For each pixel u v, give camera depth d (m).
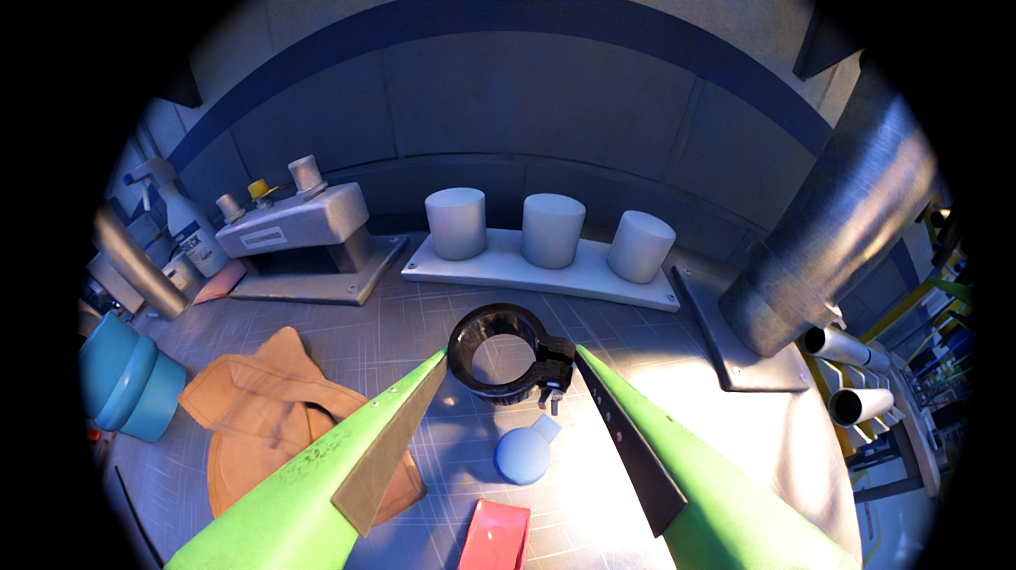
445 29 0.110
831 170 0.057
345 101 0.161
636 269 0.198
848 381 0.240
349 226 0.160
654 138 0.206
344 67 0.121
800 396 0.157
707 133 0.178
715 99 0.138
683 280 0.235
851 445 0.144
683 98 0.152
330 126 0.184
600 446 0.129
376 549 0.080
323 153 0.216
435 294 0.196
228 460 0.067
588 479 0.117
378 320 0.173
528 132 0.225
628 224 0.177
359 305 0.178
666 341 0.185
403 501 0.099
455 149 0.245
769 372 0.162
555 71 0.157
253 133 0.141
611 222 0.323
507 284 0.202
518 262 0.213
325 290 0.178
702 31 0.076
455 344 0.098
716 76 0.114
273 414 0.098
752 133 0.152
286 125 0.157
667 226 0.183
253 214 0.133
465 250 0.201
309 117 0.162
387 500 0.097
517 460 0.103
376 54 0.119
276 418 0.097
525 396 0.105
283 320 0.163
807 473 0.105
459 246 0.195
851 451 0.141
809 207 0.087
